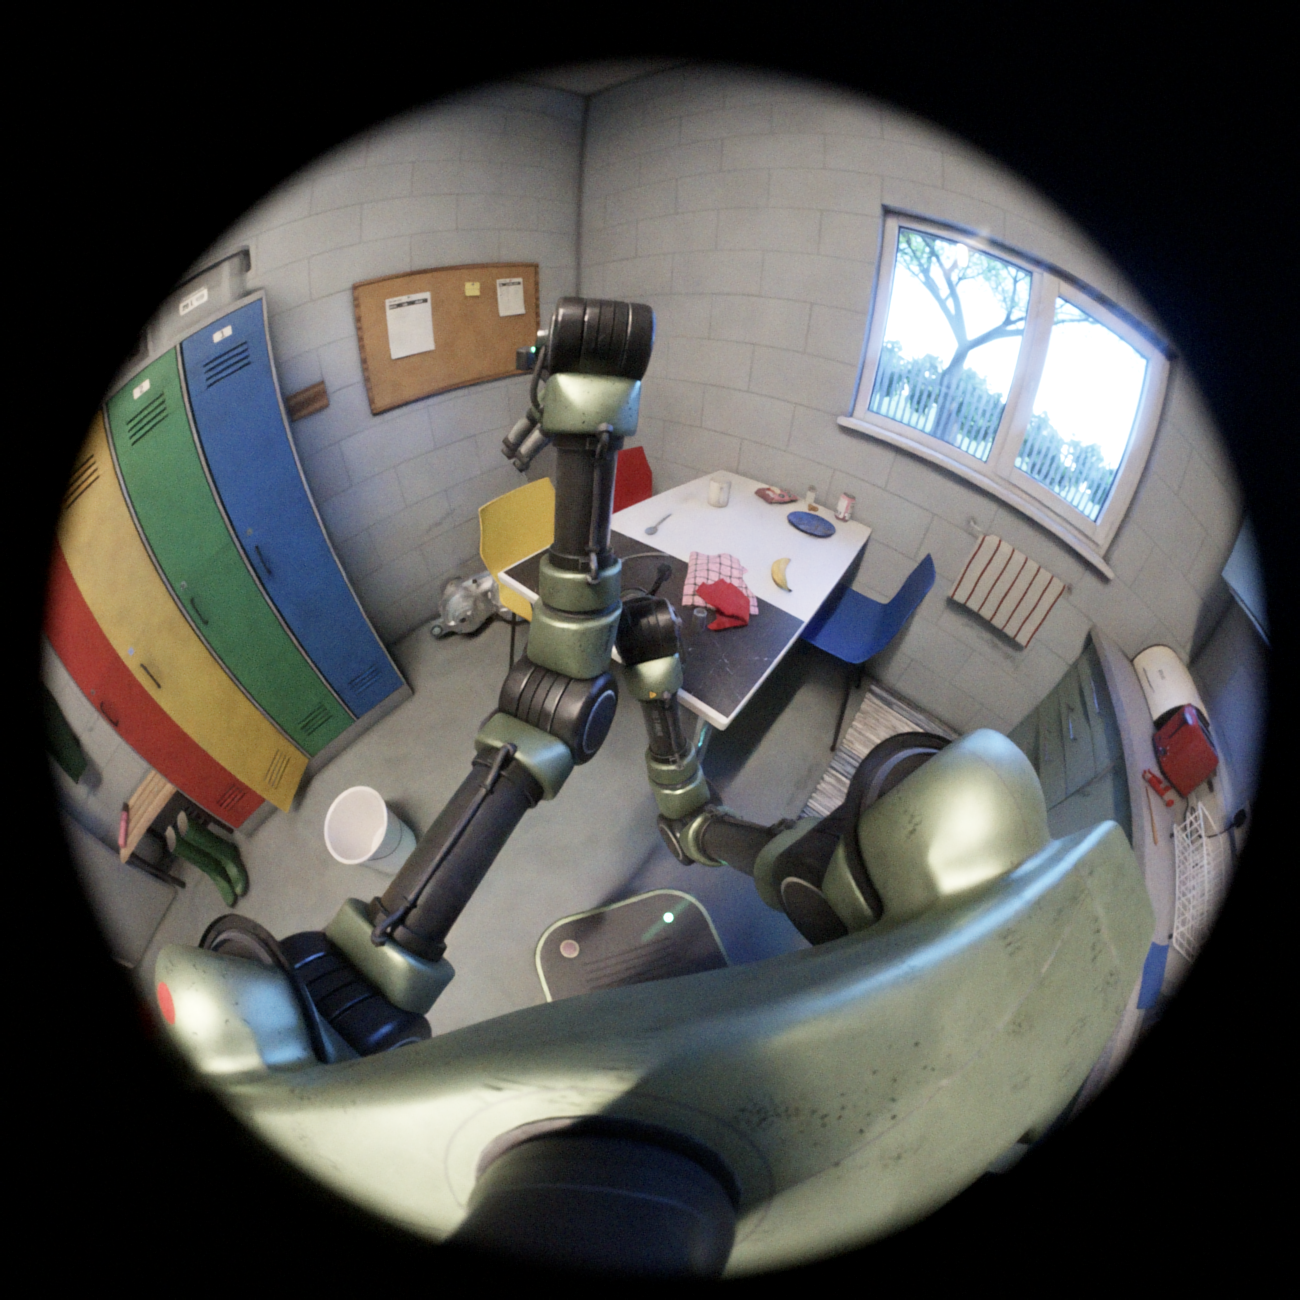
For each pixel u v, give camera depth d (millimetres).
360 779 1266
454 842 250
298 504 779
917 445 1020
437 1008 750
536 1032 76
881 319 828
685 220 841
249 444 528
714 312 1140
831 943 125
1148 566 500
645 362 216
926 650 1475
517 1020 92
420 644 1803
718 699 729
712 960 766
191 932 489
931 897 119
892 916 130
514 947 943
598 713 360
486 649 1793
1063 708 891
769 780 1391
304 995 86
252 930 99
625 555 1058
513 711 348
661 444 1783
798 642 1910
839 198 482
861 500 1319
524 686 349
